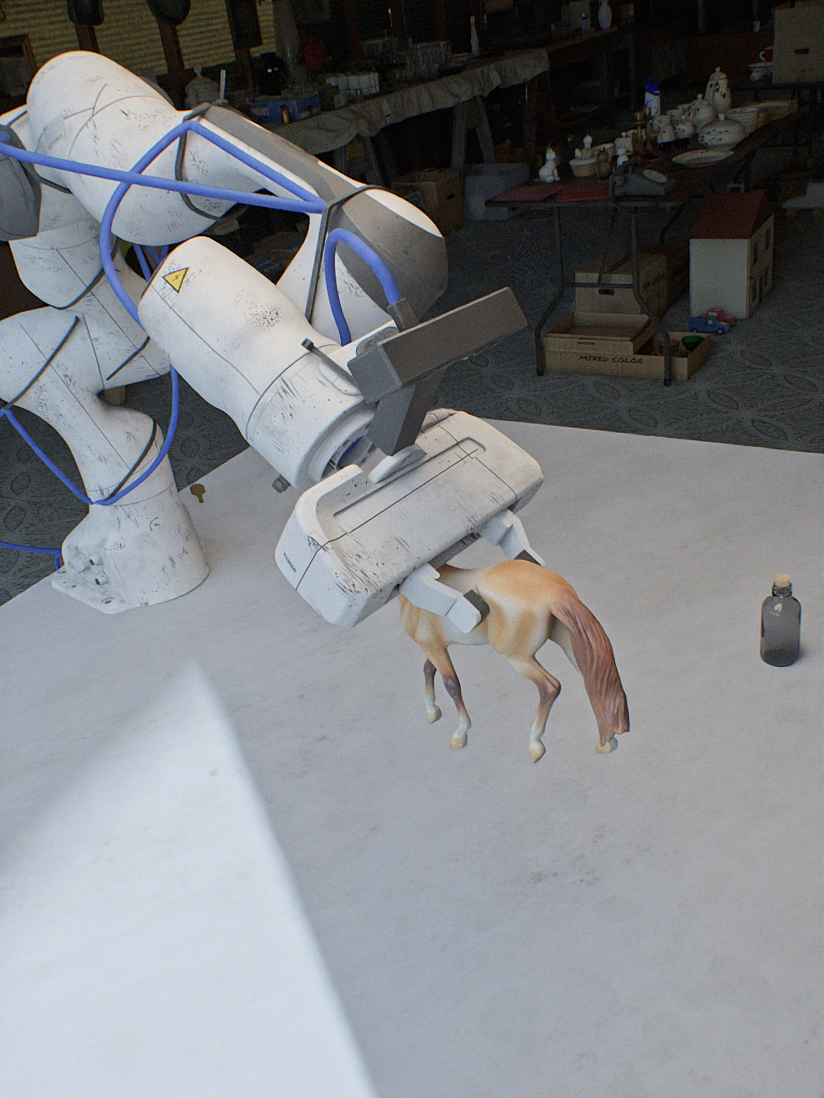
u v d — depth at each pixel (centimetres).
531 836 95.1
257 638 129.2
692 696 109.7
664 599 126.1
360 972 84.4
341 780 104.7
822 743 101.2
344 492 63.1
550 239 645.9
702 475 153.3
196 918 91.3
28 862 99.8
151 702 120.1
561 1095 73.5
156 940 89.7
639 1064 74.8
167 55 601.9
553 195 397.8
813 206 611.5
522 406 415.2
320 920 89.5
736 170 759.7
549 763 103.3
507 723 109.4
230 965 86.5
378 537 62.6
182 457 410.8
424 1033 78.9
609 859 91.7
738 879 88.1
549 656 118.8
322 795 103.1
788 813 93.9
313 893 92.3
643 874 89.8
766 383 406.5
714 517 142.1
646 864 90.7
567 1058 75.8
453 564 139.3
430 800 100.7
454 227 693.2
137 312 75.7
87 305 117.5
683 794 97.4
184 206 83.5
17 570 343.6
